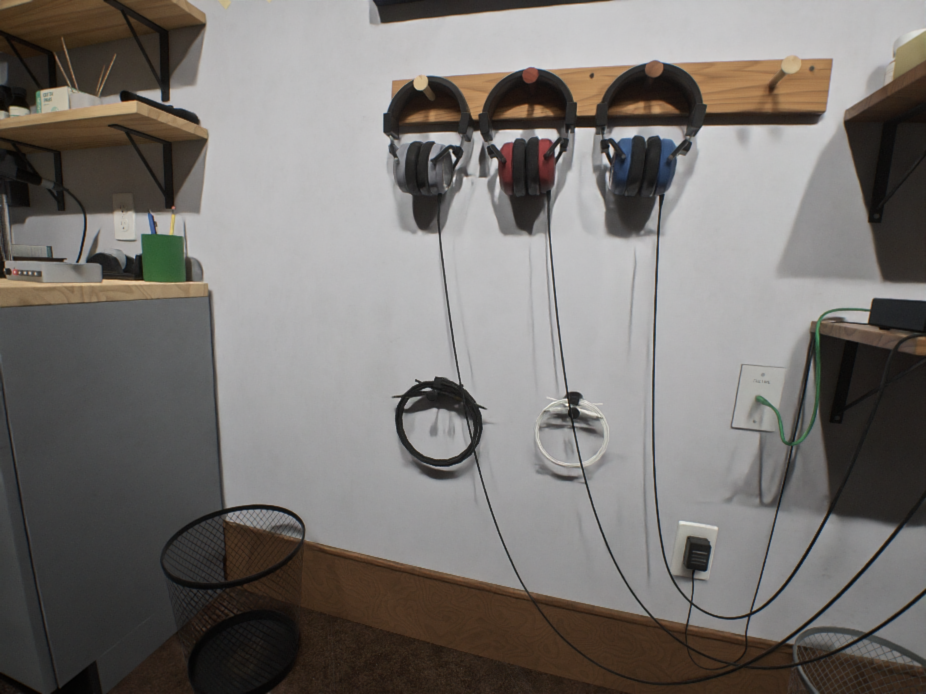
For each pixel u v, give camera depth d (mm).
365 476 951
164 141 932
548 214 712
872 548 708
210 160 929
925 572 691
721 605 791
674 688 831
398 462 924
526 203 771
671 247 720
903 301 516
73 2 797
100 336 740
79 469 722
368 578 982
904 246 632
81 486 727
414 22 771
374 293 876
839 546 722
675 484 780
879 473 688
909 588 701
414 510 932
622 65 680
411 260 844
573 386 801
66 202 1063
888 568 705
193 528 892
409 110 781
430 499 918
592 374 788
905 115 572
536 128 746
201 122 921
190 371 937
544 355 806
